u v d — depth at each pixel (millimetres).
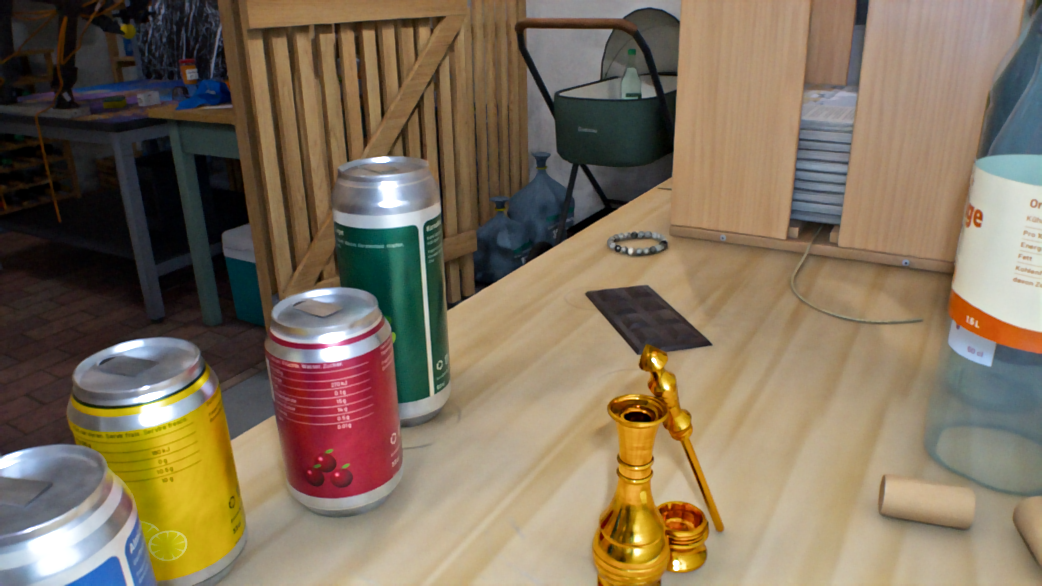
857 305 677
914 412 507
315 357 375
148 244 2779
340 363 378
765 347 603
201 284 2781
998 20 652
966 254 413
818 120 790
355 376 384
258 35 2076
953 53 678
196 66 3717
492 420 511
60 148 4672
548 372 573
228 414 2249
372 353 388
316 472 400
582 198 3576
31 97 3385
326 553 393
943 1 668
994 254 391
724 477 446
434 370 494
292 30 2169
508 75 3330
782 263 781
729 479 444
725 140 806
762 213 813
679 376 562
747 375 561
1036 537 366
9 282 3340
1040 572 364
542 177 3387
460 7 2580
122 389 326
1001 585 358
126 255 2897
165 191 3148
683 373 567
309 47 2205
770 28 746
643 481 335
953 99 690
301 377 379
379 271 456
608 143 2519
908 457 459
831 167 801
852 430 489
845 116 809
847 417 504
